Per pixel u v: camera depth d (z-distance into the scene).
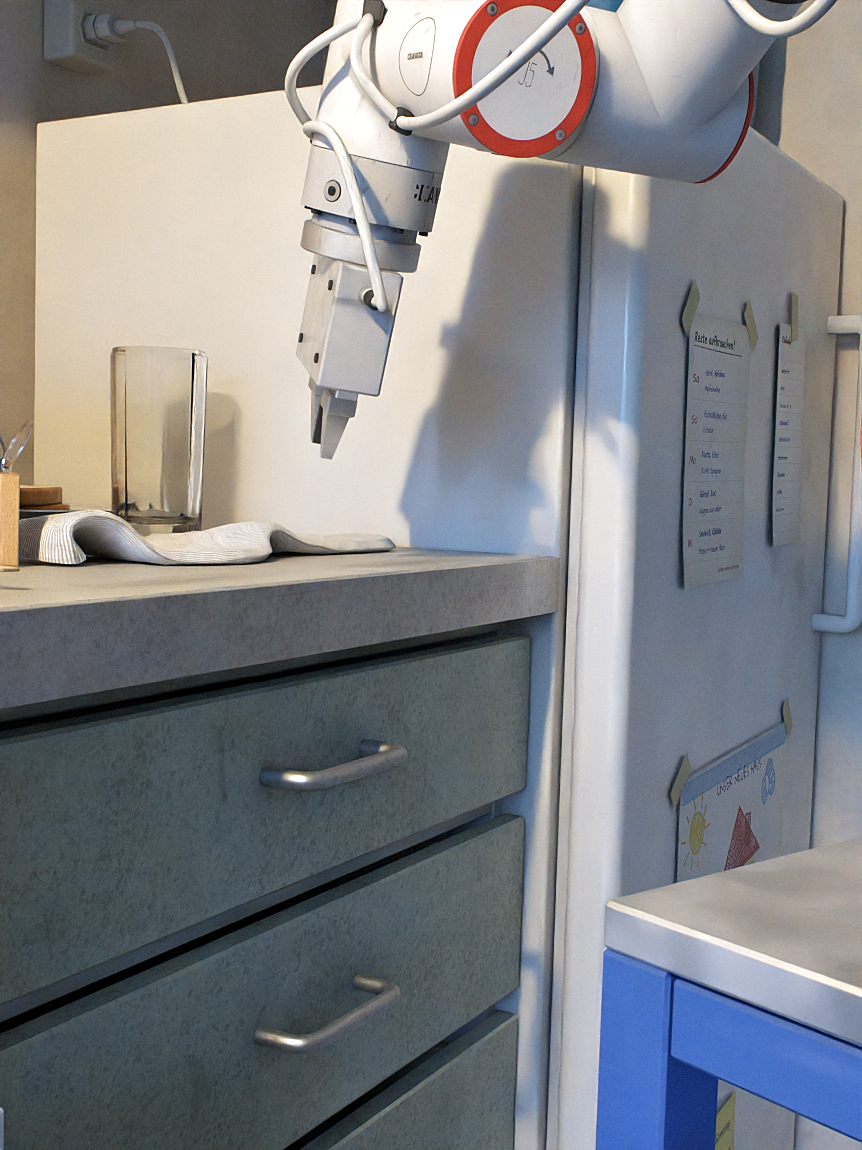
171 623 0.634
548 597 0.984
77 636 0.583
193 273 1.151
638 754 1.011
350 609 0.763
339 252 0.797
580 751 0.998
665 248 0.992
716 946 0.414
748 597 1.218
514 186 1.000
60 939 0.613
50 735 0.600
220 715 0.700
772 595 1.281
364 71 0.717
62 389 1.232
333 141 0.752
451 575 0.860
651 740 1.032
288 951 0.766
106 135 1.191
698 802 1.128
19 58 1.308
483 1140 0.994
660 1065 0.433
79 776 0.616
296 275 1.100
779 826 1.345
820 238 1.343
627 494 0.972
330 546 0.933
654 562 1.014
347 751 0.805
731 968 0.410
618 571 0.977
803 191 1.283
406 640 0.894
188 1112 0.699
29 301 1.339
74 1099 0.627
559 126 0.695
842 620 1.395
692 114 0.727
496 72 0.552
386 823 0.848
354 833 0.817
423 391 1.047
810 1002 0.389
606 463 0.976
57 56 1.323
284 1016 0.767
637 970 0.439
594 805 0.994
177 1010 0.686
